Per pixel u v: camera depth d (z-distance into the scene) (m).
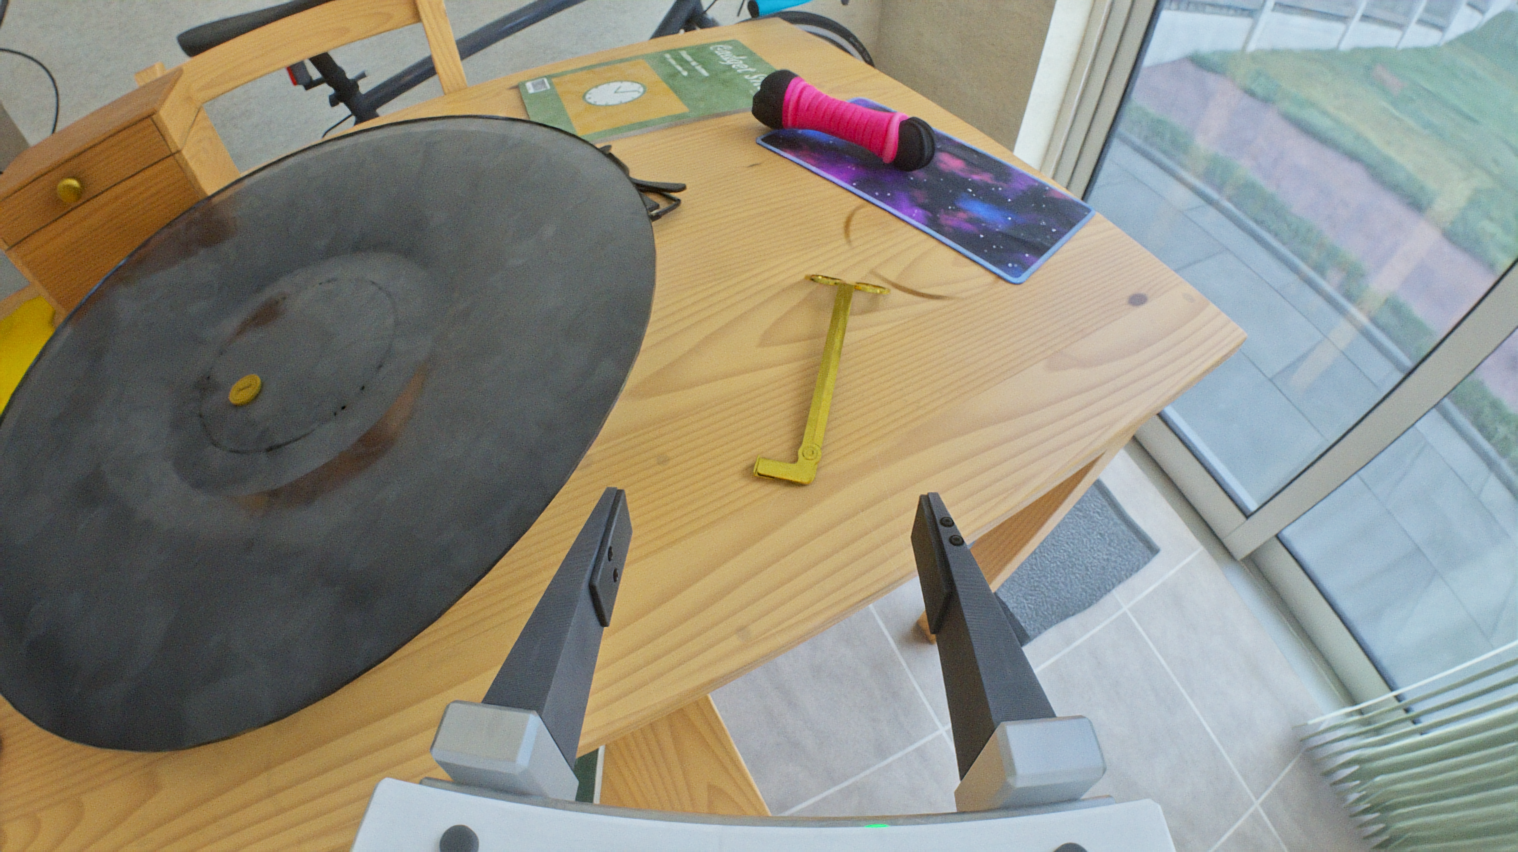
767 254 0.422
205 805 0.194
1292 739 0.798
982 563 0.730
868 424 0.330
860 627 0.985
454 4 0.924
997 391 0.345
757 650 0.255
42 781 0.181
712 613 0.266
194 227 0.372
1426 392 0.595
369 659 0.183
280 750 0.215
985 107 1.128
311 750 0.217
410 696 0.237
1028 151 1.124
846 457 0.317
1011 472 0.310
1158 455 1.155
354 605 0.196
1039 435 0.325
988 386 0.347
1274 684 0.864
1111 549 1.052
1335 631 0.846
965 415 0.334
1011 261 0.418
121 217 0.366
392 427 0.282
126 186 0.355
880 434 0.326
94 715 0.156
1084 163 1.086
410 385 0.306
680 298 0.393
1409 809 0.603
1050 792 0.084
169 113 0.359
